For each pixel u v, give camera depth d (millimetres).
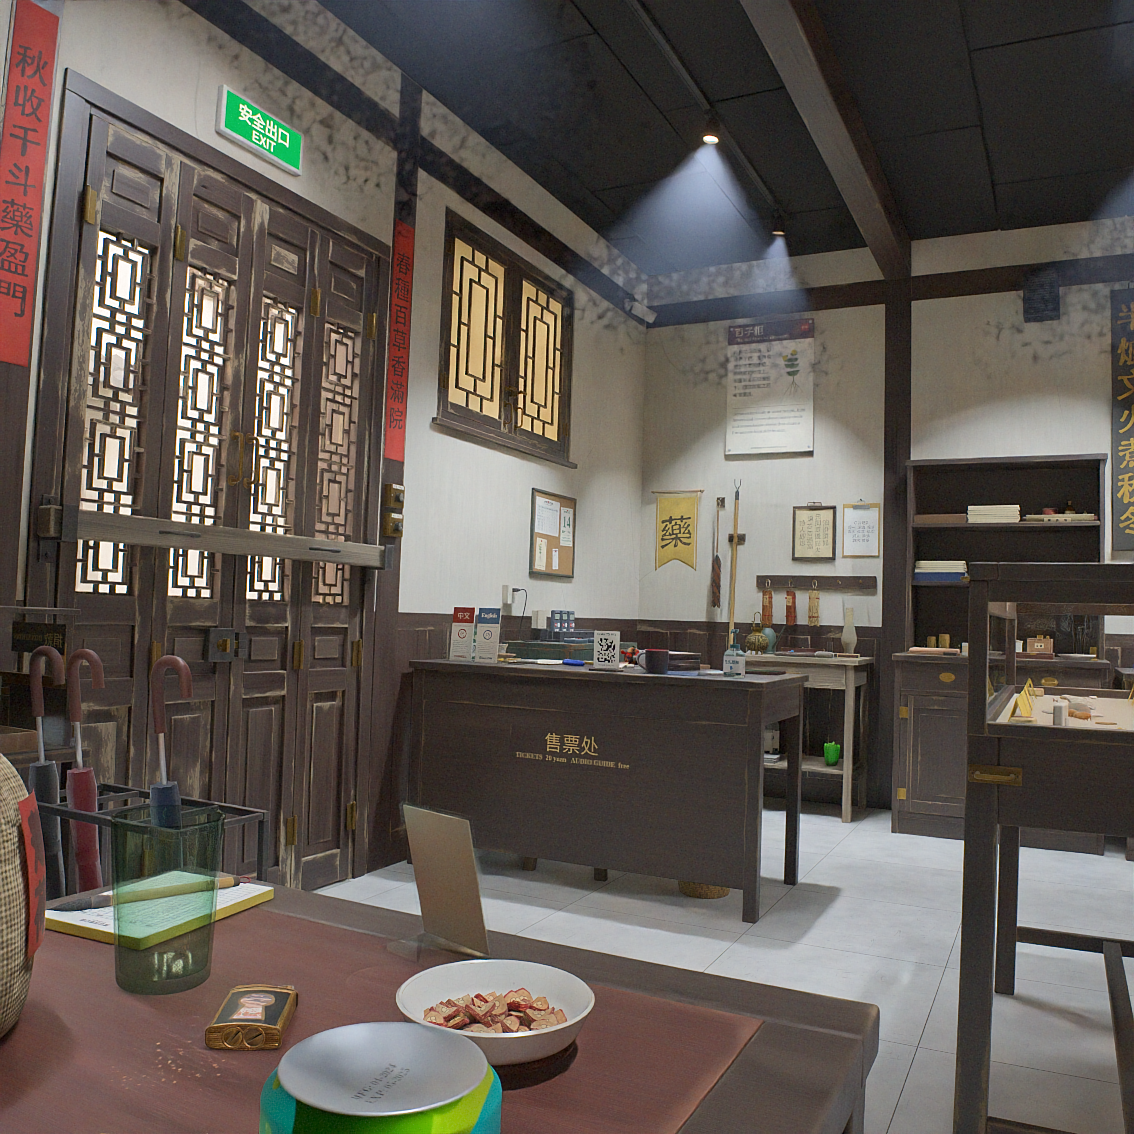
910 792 4503
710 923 3110
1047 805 1503
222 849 2946
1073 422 4820
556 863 3819
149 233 2678
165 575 2745
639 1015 590
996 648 4738
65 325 2446
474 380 4247
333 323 3420
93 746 2545
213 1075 490
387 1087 268
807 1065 524
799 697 3615
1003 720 1818
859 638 5240
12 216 2317
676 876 3250
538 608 4732
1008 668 2496
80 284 2486
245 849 3032
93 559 2553
